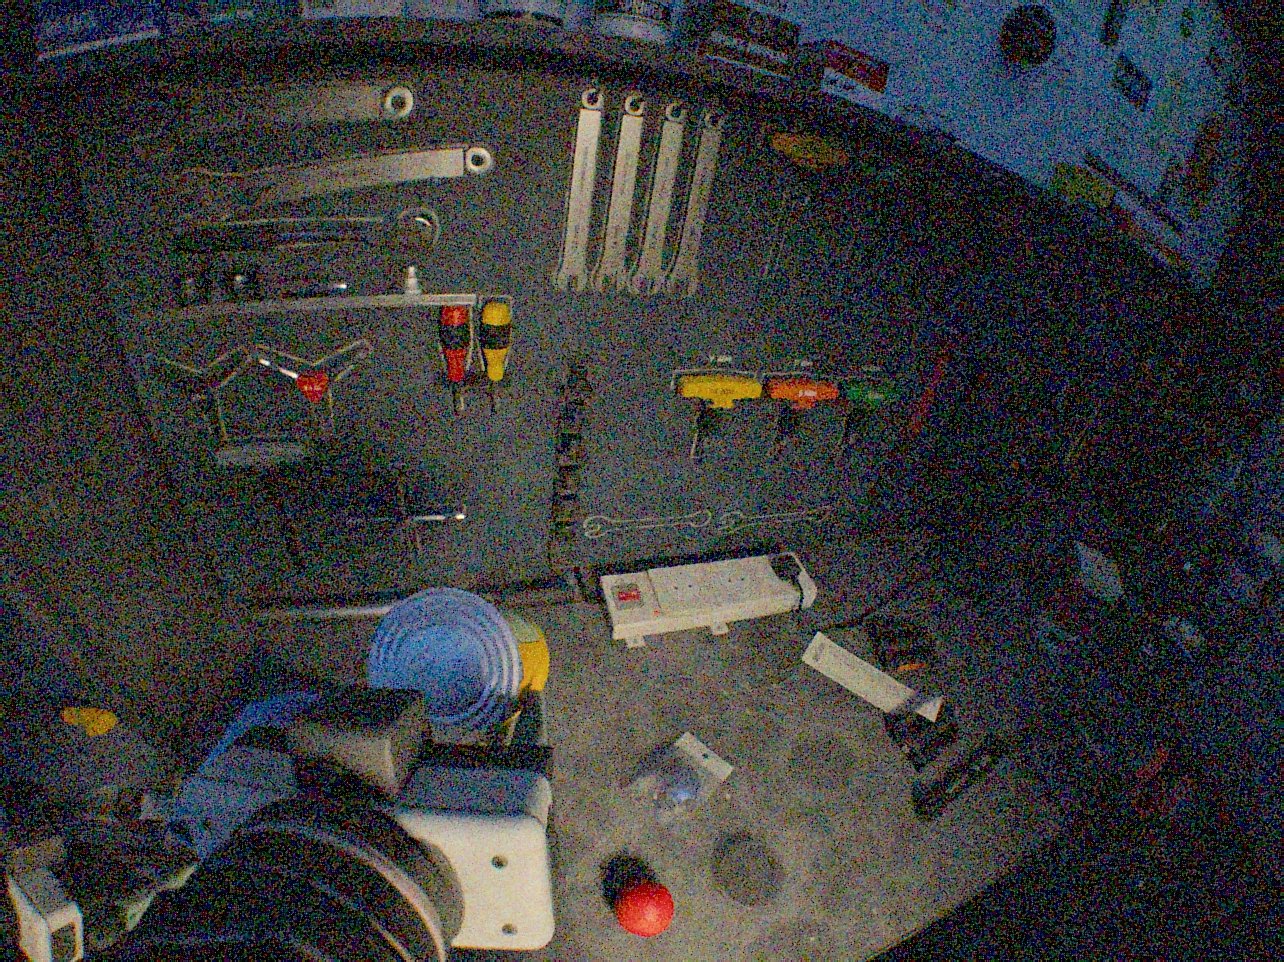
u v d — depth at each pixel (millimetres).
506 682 219
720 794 522
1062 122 510
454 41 276
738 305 563
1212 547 1140
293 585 643
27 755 407
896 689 662
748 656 685
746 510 783
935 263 591
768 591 737
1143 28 423
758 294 560
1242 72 479
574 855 448
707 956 380
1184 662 737
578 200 442
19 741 415
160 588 445
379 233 397
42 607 262
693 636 700
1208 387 871
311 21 238
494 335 478
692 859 459
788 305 579
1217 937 780
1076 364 811
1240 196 676
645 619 675
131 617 385
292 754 113
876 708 635
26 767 395
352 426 522
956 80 456
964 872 451
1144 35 431
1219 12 402
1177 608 876
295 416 494
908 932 399
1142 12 407
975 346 704
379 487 580
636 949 380
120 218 315
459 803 119
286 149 342
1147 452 1049
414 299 421
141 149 286
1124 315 768
